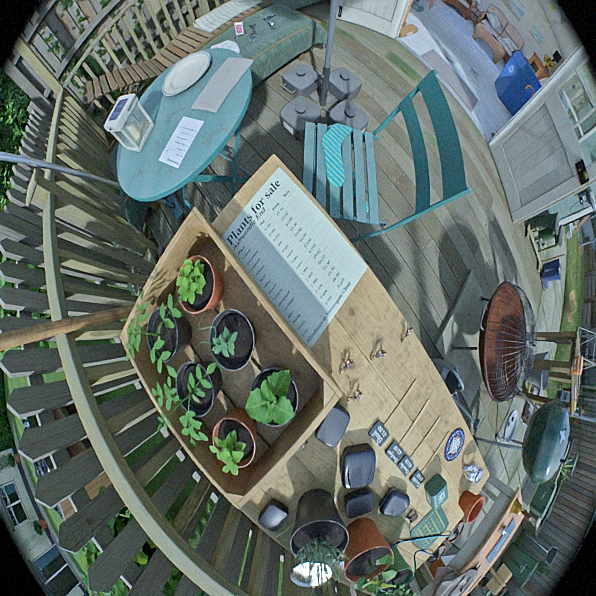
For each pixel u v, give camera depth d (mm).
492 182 1266
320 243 459
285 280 453
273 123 1265
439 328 1160
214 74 513
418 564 377
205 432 400
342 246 459
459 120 1309
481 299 1134
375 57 1348
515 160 990
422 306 1174
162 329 369
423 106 1304
